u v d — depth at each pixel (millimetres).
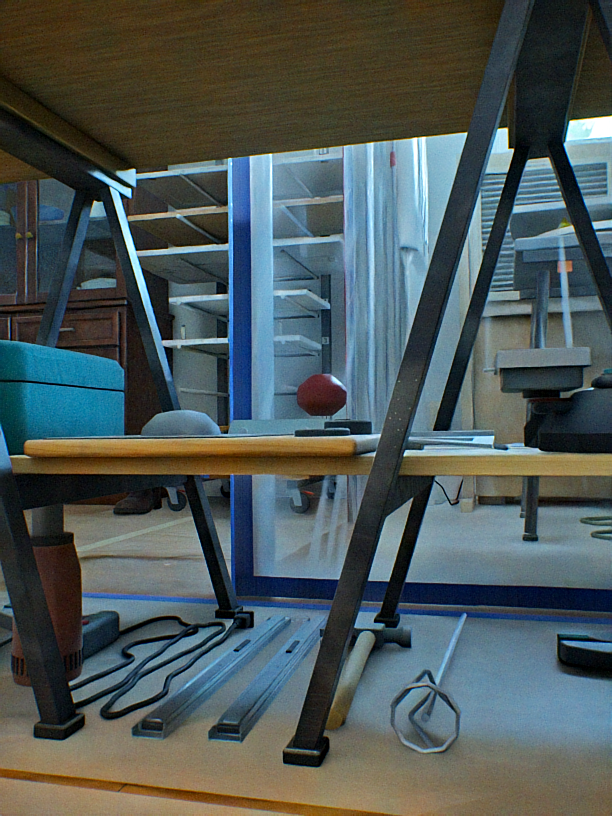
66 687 771
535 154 1159
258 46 929
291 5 840
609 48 649
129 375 3103
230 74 1002
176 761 692
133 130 1185
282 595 1337
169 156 1300
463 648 1033
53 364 915
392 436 670
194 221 2961
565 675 916
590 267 1092
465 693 859
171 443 748
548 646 1037
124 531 2271
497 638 1079
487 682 894
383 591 1292
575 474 672
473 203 665
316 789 635
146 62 966
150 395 3282
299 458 737
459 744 721
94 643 1016
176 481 1196
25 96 1048
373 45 930
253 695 824
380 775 659
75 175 1229
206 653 1024
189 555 1816
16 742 738
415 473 708
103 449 767
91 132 1191
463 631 1118
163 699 851
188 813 598
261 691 837
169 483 1171
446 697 700
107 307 3111
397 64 980
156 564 1713
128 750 717
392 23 880
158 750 716
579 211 1092
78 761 694
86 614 1250
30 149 1114
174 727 763
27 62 963
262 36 906
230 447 732
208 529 1225
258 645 1024
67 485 900
